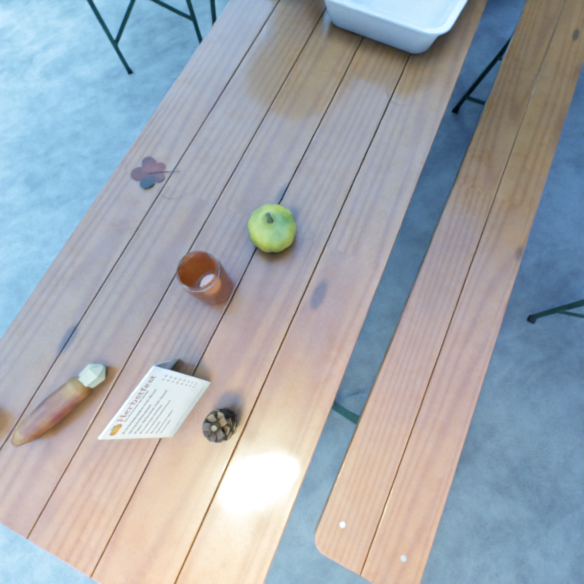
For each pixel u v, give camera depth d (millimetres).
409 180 629
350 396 1250
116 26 1871
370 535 721
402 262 1397
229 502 485
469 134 1569
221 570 461
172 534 476
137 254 606
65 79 1770
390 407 794
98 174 1585
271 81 713
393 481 753
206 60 738
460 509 1131
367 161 645
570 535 1097
